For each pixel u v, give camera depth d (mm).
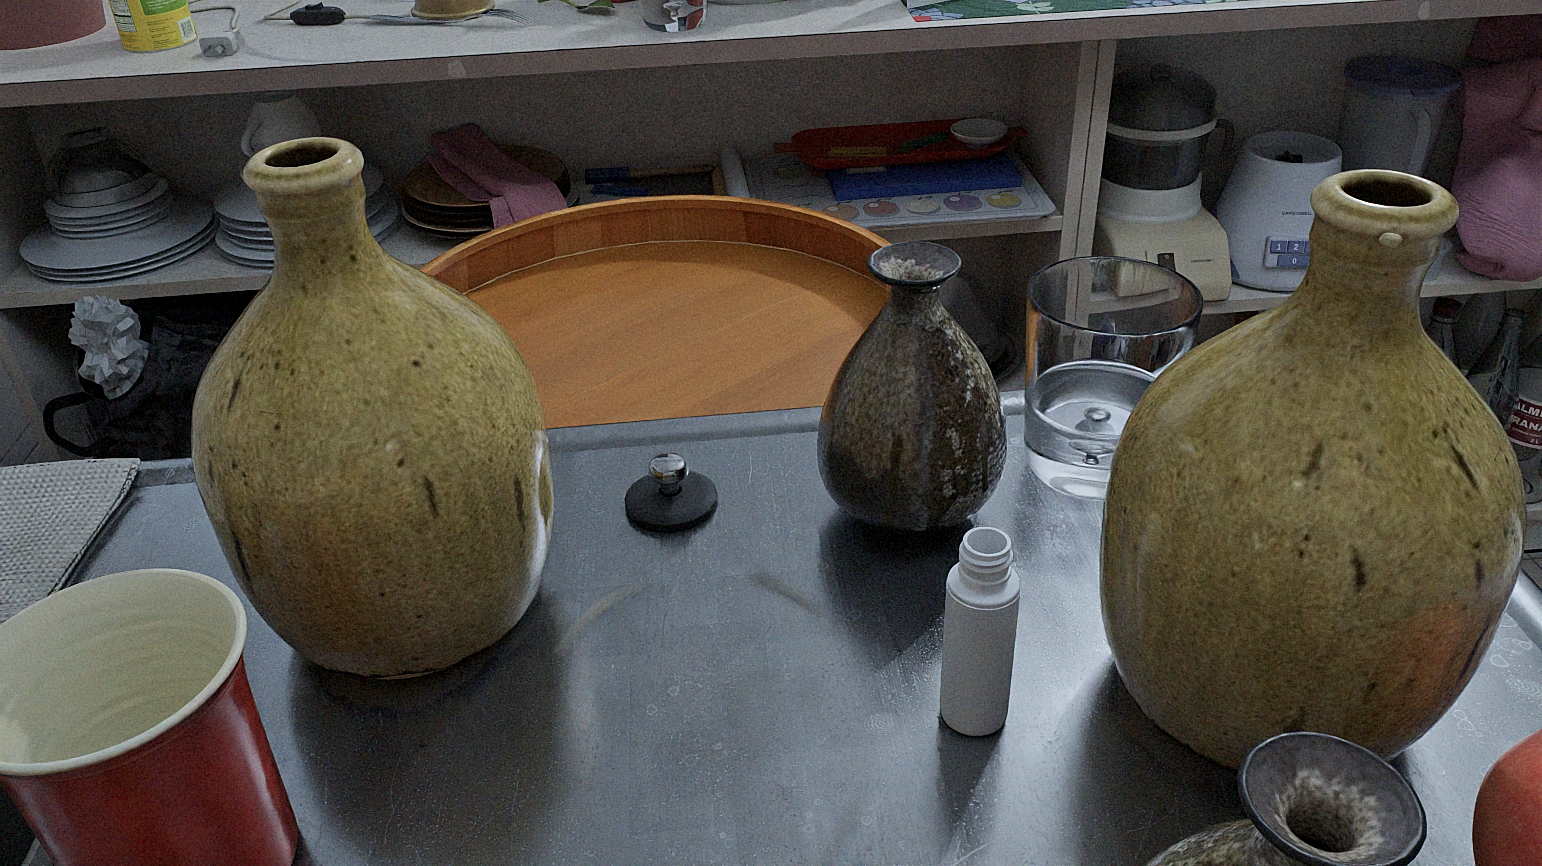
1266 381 401
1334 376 390
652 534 601
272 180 428
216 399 459
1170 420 424
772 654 528
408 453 451
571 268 1109
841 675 516
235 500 456
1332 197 379
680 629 544
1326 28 1602
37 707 409
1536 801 374
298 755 490
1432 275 1595
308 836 457
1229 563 399
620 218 1123
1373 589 383
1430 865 428
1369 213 369
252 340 457
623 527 607
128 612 423
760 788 468
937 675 514
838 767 475
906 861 438
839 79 1580
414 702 512
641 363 961
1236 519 396
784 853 443
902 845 444
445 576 478
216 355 475
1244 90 1639
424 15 1338
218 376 464
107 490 635
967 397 544
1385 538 379
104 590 419
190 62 1247
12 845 600
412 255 1448
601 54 1243
